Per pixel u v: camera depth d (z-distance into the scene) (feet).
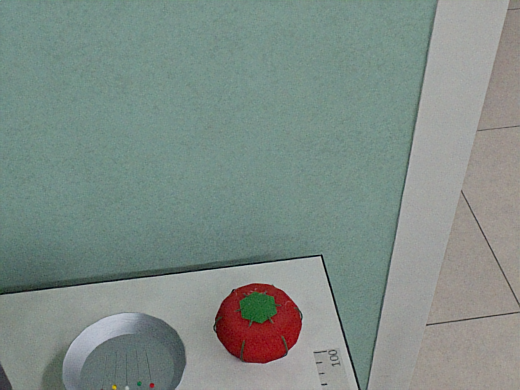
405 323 2.751
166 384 1.848
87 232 2.191
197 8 1.709
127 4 1.677
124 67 1.797
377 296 2.621
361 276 2.524
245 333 1.813
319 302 2.036
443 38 1.848
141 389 1.840
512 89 6.838
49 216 2.123
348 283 2.543
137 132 1.946
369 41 1.838
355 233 2.358
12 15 1.657
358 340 2.810
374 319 2.723
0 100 1.816
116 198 2.107
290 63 1.854
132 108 1.888
